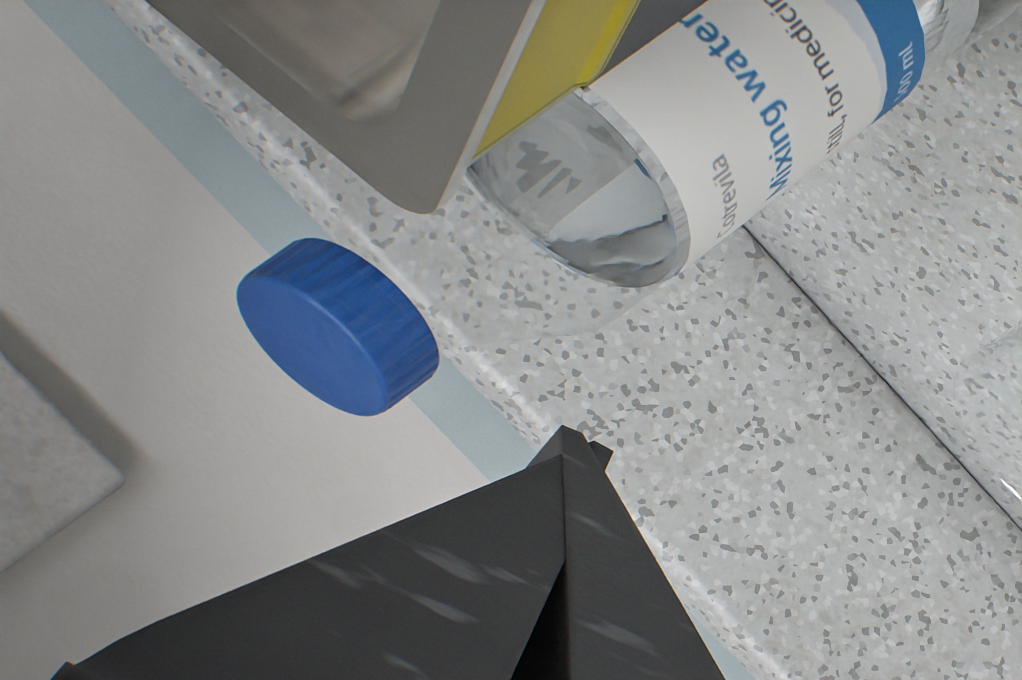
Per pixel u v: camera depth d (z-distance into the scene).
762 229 0.794
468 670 0.154
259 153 0.743
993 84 0.682
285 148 0.737
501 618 0.161
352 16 0.476
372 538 0.161
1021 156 0.696
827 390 0.801
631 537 0.178
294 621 0.149
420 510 0.767
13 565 0.713
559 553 0.172
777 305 0.798
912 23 0.613
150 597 0.728
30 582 0.715
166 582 0.731
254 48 0.468
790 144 0.598
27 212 0.730
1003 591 0.817
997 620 0.814
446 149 0.453
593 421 0.765
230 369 0.749
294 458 0.753
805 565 0.788
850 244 0.772
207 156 0.756
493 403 0.765
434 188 0.465
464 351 0.753
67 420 0.715
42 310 0.728
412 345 0.558
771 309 0.796
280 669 0.144
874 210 0.753
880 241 0.762
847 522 0.796
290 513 0.750
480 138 0.452
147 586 0.728
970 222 0.730
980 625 0.811
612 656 0.164
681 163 0.576
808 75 0.595
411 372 0.563
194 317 0.746
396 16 0.478
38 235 0.731
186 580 0.733
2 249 0.726
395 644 0.152
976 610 0.811
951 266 0.749
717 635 0.784
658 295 0.780
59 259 0.732
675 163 0.575
